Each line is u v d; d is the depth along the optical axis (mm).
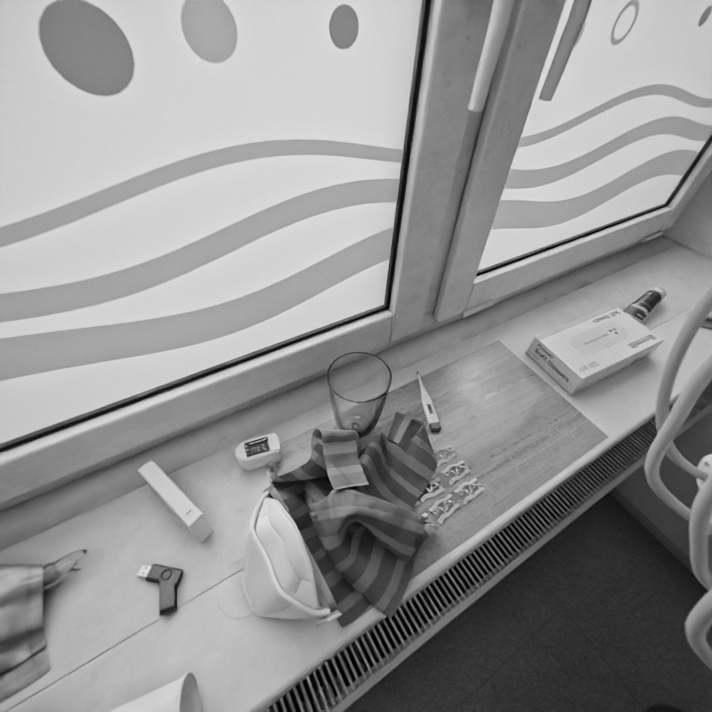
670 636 1257
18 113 286
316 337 606
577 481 937
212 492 544
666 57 634
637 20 549
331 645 435
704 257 1066
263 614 441
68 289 379
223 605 454
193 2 296
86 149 318
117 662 415
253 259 469
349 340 634
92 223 354
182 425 554
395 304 642
